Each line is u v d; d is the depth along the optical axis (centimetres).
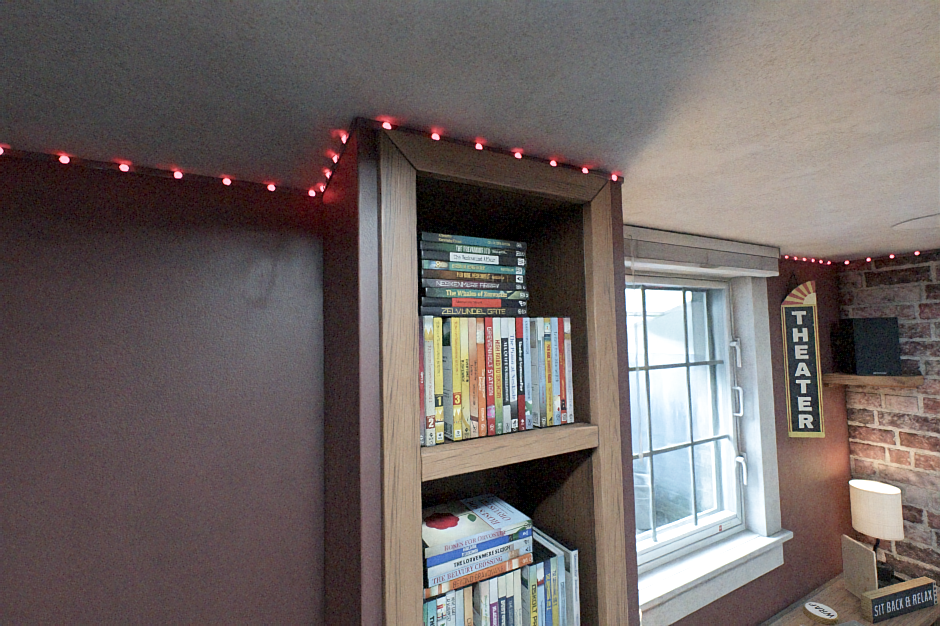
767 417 151.0
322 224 82.3
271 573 74.8
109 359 65.8
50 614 61.1
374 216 55.3
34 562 60.6
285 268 78.7
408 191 55.7
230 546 72.1
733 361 156.0
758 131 61.5
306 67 44.7
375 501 53.3
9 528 59.6
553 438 65.3
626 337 76.7
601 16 38.4
